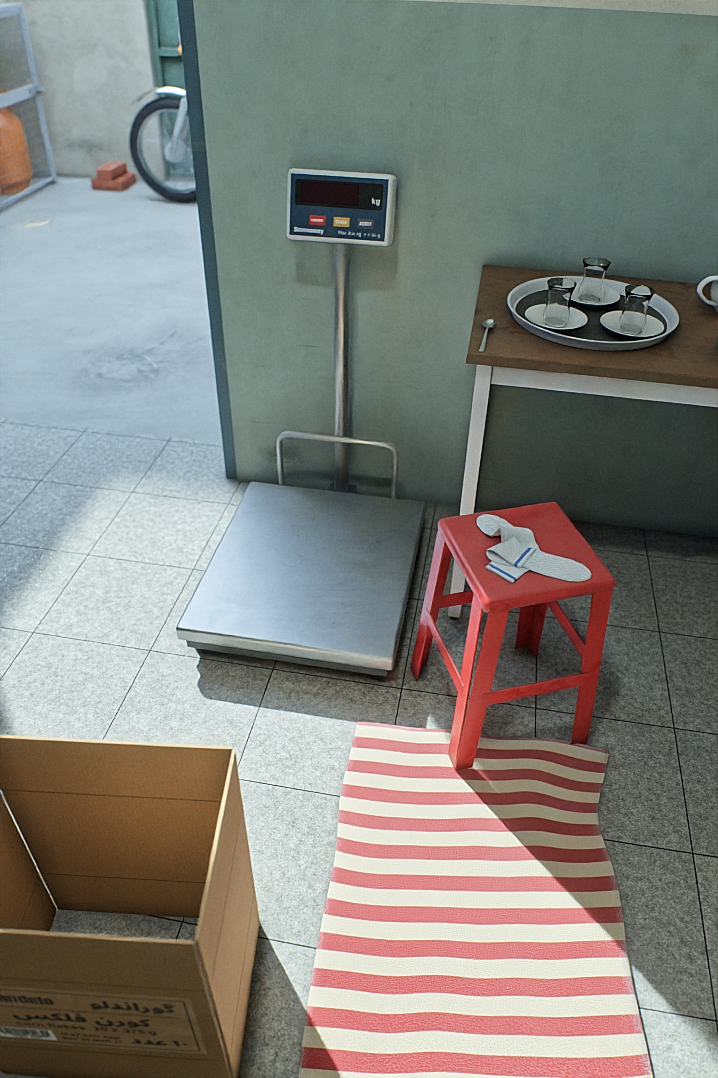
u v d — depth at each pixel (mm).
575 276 1764
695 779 1605
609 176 1718
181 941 856
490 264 1884
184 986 927
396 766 1607
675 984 1289
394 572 1936
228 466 2396
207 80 1742
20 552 2135
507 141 1712
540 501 2273
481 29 1591
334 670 1823
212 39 1689
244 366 2175
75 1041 1061
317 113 1746
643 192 1725
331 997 1258
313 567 1946
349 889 1402
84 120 4927
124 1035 1037
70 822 1190
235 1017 1127
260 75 1718
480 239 1852
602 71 1598
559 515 1551
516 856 1462
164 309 3444
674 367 1469
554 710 1741
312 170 1734
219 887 973
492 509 2320
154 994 946
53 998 969
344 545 2015
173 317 3377
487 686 1477
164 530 2221
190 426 2667
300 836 1493
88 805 1159
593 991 1270
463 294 1941
